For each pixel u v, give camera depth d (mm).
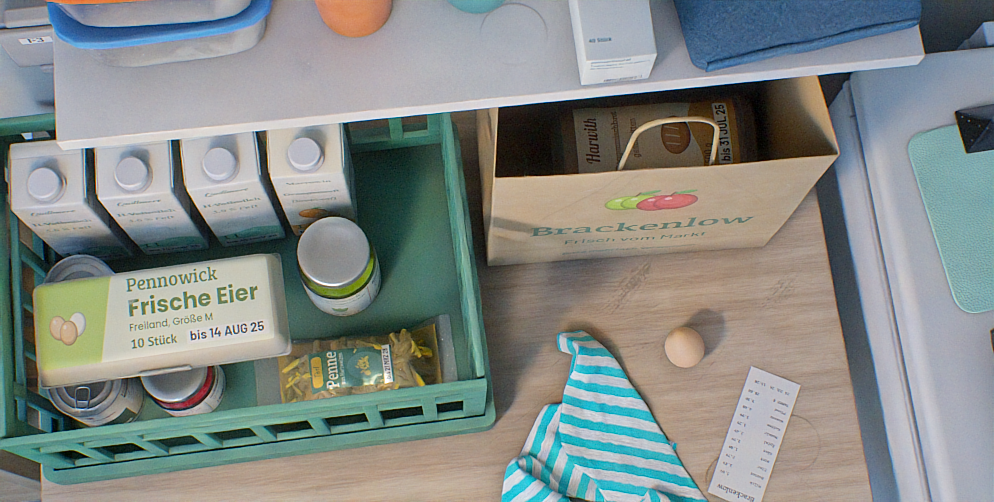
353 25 1071
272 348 1348
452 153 1334
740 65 1098
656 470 1477
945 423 1404
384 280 1532
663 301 1539
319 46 1097
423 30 1102
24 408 1324
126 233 1506
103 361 1325
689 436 1499
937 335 1429
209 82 1087
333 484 1479
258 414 1264
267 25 1101
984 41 1533
